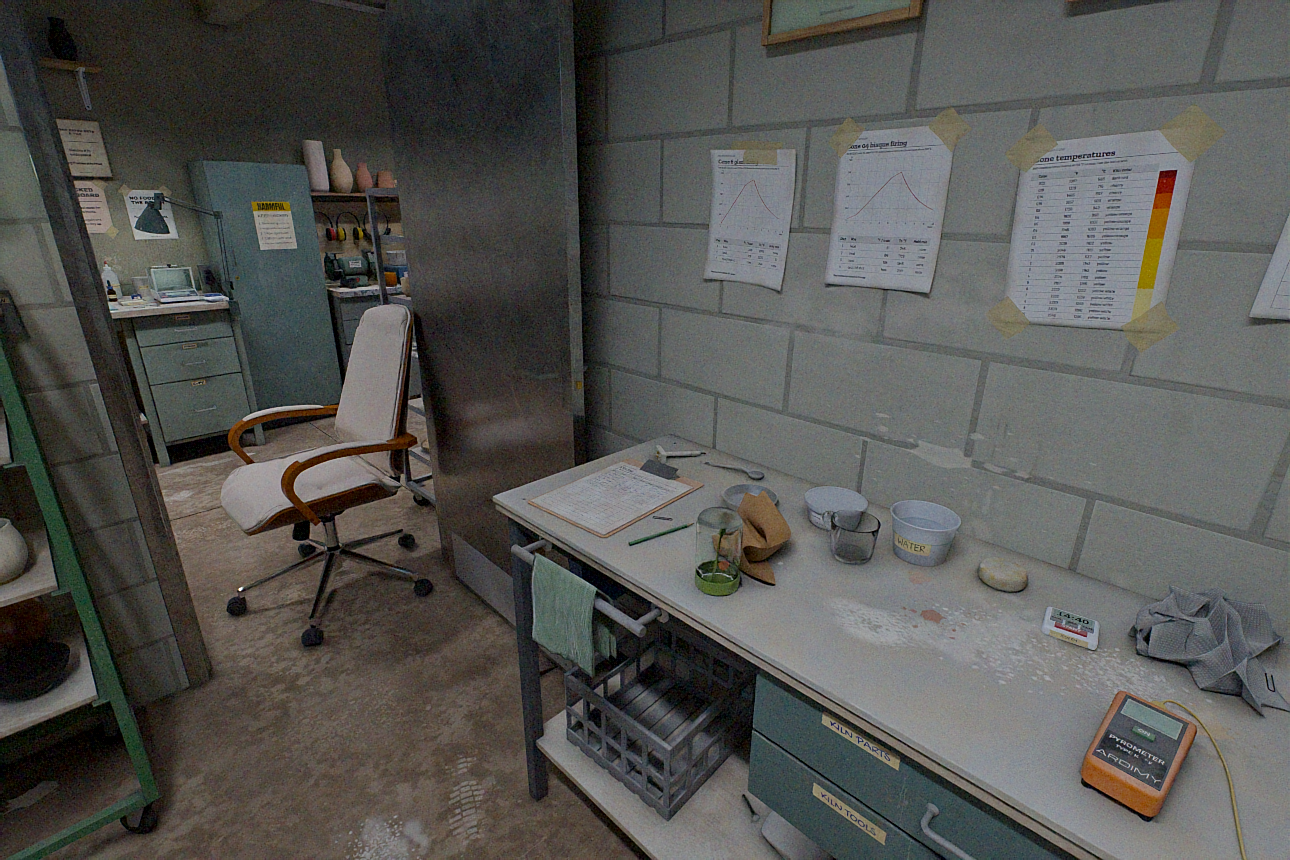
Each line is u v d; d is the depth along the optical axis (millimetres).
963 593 1014
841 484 1372
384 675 2034
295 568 2377
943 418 1182
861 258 1218
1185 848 614
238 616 2315
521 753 1750
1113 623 944
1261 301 834
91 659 1487
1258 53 793
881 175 1153
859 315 1250
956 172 1067
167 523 1862
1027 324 1044
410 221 2175
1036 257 1013
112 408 1660
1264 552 903
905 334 1194
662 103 1470
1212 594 945
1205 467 927
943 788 747
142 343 3375
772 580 1026
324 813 1574
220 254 3776
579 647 1094
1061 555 1093
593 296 1809
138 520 1775
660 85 1462
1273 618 913
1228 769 697
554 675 2040
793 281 1336
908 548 1088
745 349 1469
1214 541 940
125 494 1737
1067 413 1036
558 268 1560
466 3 1589
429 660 2102
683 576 1054
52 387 1579
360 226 4606
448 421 2251
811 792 904
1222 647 817
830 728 850
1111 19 883
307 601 2405
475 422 2094
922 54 1061
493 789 1642
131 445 1708
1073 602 994
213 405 3679
